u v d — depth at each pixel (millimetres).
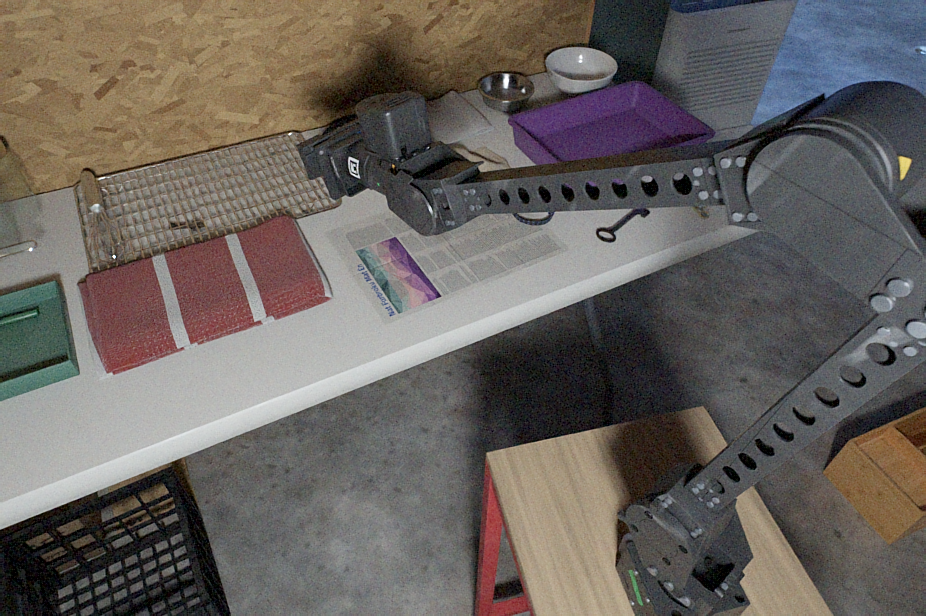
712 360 1865
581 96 1304
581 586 737
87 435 818
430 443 1662
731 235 1136
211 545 1476
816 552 1490
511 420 1714
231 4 1102
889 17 3457
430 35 1309
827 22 3415
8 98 1044
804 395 442
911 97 348
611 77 1355
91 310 938
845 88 369
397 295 992
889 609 1410
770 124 367
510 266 1040
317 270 992
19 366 885
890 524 1483
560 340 1907
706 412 901
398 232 1093
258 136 1278
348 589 1414
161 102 1153
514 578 1435
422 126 684
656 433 876
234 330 931
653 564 652
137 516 1515
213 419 836
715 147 423
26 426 826
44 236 1071
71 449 804
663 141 1290
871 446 1556
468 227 1105
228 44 1141
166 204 1134
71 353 877
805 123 338
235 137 1258
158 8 1057
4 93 1038
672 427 883
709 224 1120
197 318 925
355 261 1042
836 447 1677
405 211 682
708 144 435
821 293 2057
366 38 1251
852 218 332
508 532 800
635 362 1855
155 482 1340
